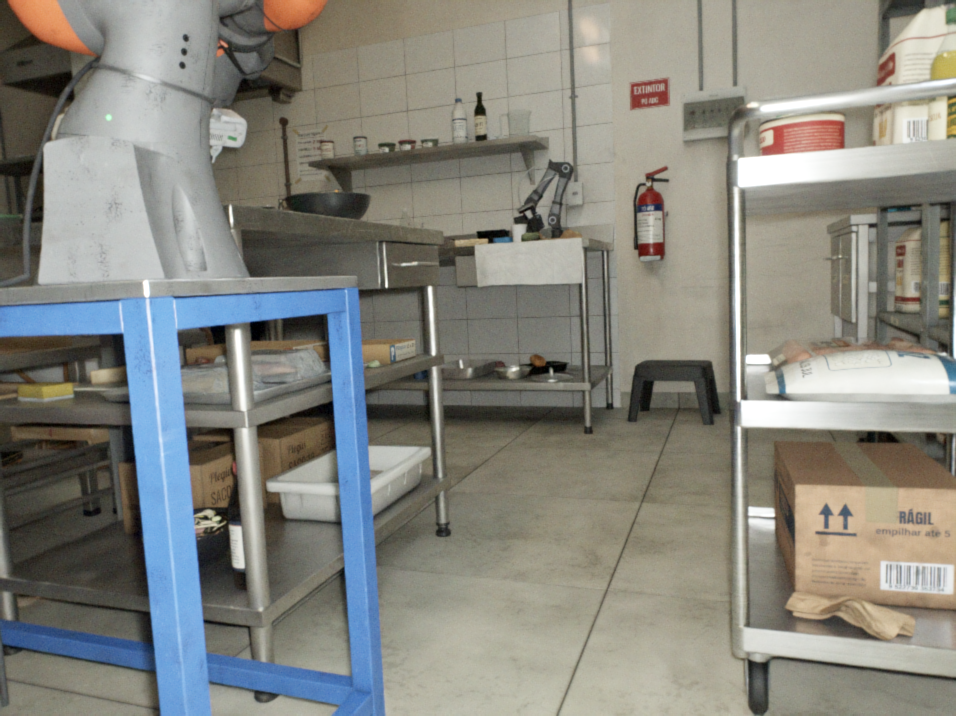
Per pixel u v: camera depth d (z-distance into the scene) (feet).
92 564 4.904
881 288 8.871
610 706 3.941
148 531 2.229
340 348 3.247
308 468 6.073
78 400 4.670
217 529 4.825
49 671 4.604
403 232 5.744
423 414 12.995
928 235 6.494
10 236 4.325
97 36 2.704
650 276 12.348
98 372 5.398
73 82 2.841
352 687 3.448
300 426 6.514
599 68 12.223
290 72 13.778
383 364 5.914
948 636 3.552
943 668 3.314
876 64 10.885
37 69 12.463
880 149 3.168
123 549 5.167
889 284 8.983
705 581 5.464
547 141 12.611
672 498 7.498
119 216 2.465
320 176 14.232
